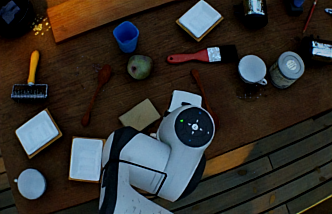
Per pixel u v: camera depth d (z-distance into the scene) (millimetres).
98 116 1002
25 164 957
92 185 951
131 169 579
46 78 1025
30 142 951
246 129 1009
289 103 1034
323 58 1003
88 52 1051
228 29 1089
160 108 1015
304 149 1785
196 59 1046
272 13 1113
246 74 1046
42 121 966
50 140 943
